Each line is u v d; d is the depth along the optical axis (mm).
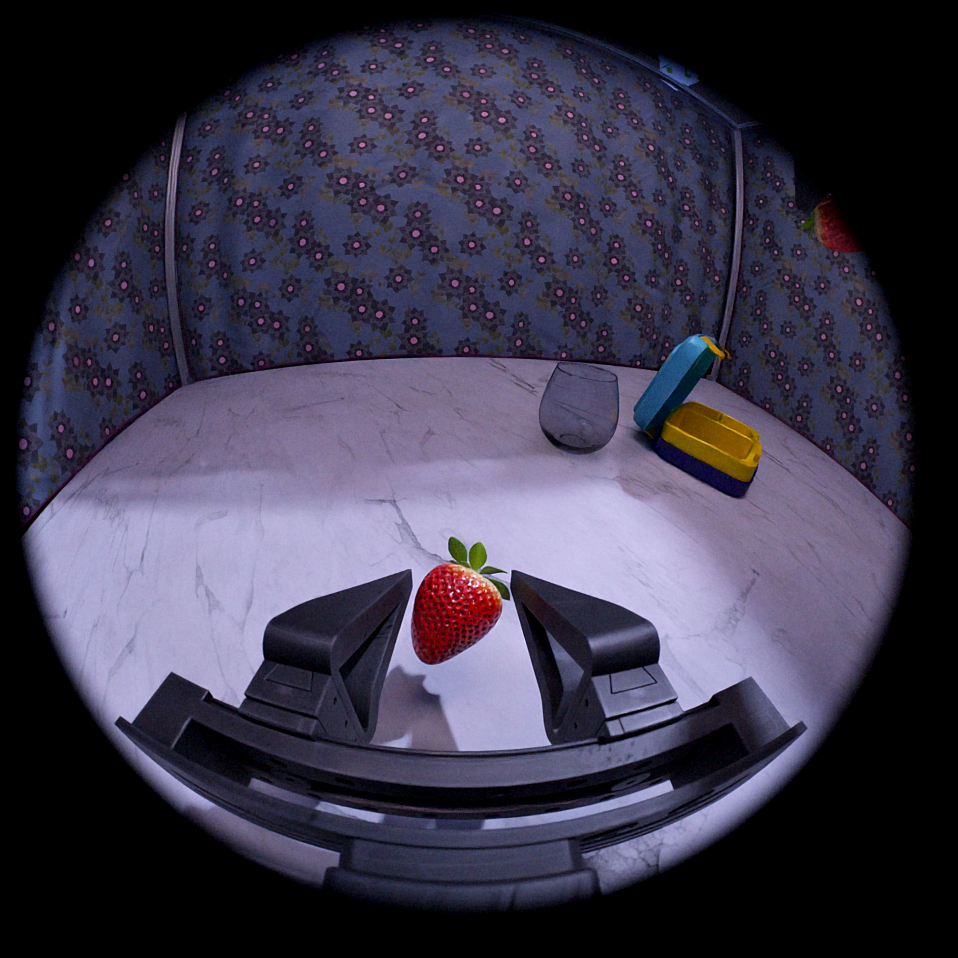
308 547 220
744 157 406
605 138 460
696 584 198
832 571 176
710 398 662
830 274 332
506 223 569
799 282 446
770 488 317
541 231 602
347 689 81
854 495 303
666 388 329
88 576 130
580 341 767
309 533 232
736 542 234
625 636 62
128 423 1282
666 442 354
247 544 212
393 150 447
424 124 412
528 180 524
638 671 58
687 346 295
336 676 60
